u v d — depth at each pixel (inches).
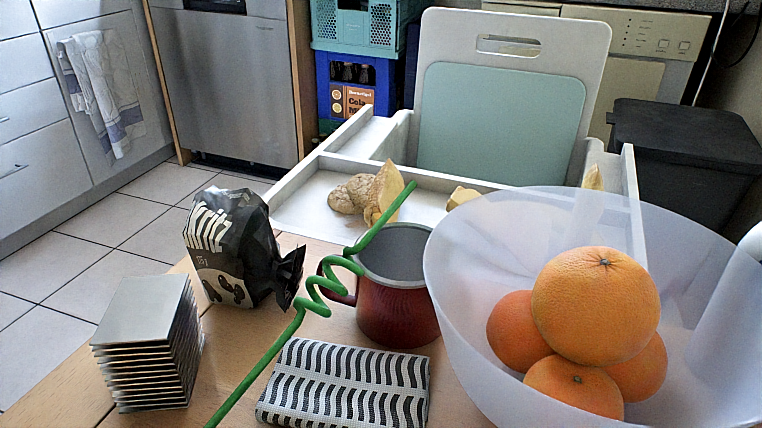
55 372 15.17
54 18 63.77
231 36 71.95
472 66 35.00
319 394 13.84
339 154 28.46
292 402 13.45
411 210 25.28
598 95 57.07
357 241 16.17
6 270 64.41
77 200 75.40
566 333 11.78
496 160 37.09
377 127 34.09
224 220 15.99
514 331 13.74
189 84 79.13
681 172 40.64
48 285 62.13
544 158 35.80
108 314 13.35
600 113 57.99
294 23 67.49
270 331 16.72
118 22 72.85
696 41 51.37
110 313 13.38
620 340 11.37
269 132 78.36
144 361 13.17
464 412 14.23
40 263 65.71
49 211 68.64
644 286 11.55
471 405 14.43
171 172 87.27
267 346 16.17
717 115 45.90
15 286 61.87
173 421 13.84
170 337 12.99
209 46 74.15
